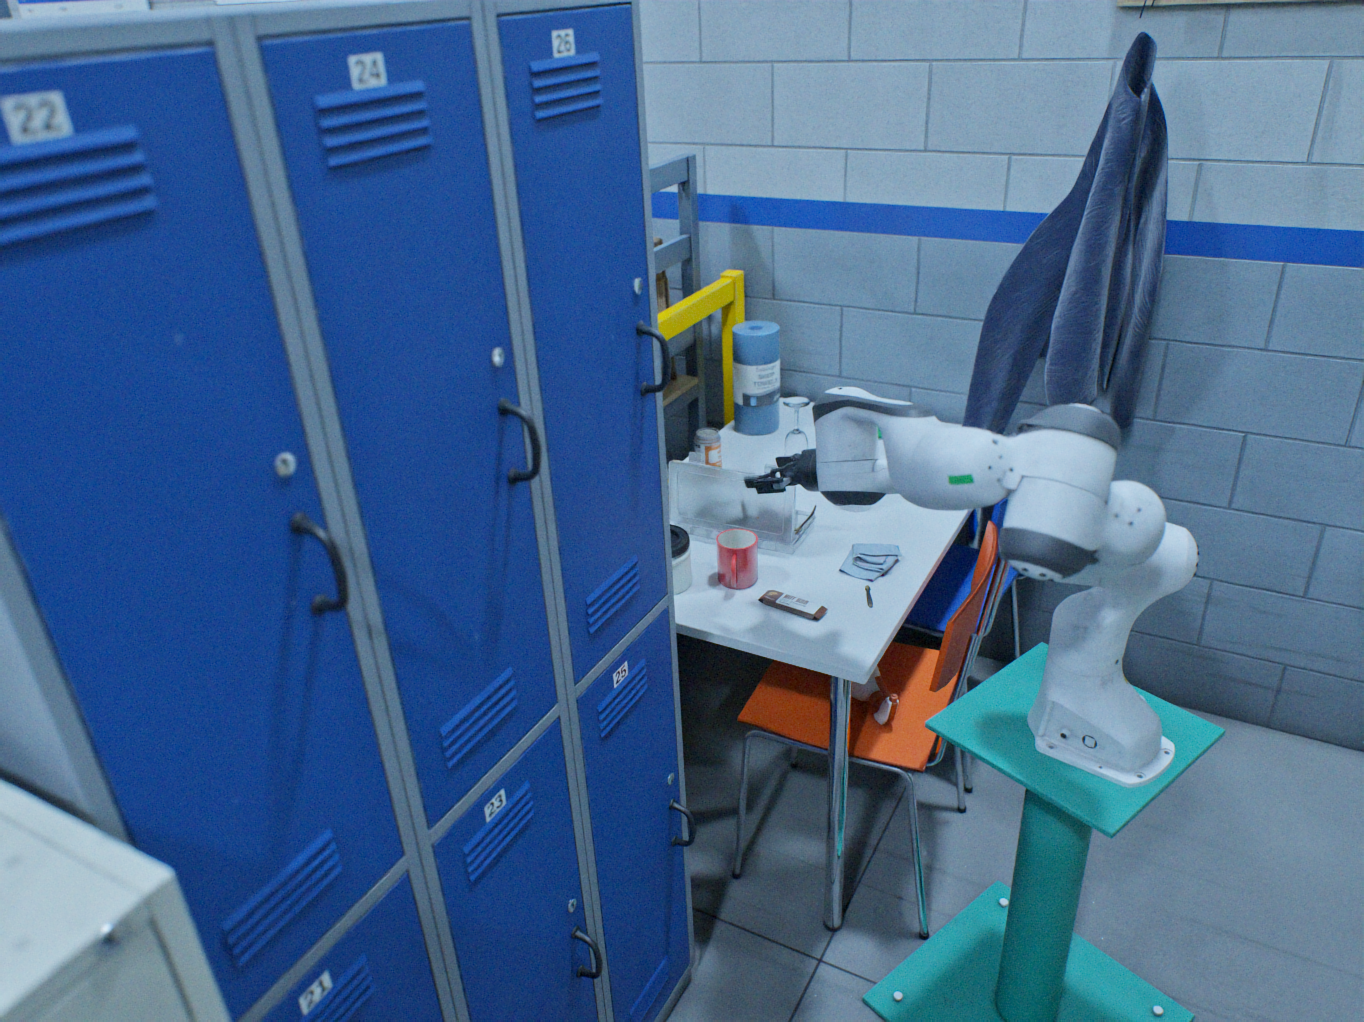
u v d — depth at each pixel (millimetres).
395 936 1202
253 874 987
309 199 895
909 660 2302
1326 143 2110
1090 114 2295
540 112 1146
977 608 1926
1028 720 1701
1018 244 2491
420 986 1265
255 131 837
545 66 1137
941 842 2417
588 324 1313
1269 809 2459
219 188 816
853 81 2514
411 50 965
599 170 1269
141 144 754
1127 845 2382
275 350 893
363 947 1154
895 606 1978
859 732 2096
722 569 2048
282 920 1031
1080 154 2340
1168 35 2161
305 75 867
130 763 845
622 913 1742
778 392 2707
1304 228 2191
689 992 2094
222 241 828
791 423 2792
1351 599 2471
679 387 2850
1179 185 2271
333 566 947
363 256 961
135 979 683
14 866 705
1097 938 2162
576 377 1312
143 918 680
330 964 1110
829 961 2143
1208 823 2429
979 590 1874
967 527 2757
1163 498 2586
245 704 939
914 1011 2018
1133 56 2140
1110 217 2245
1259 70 2111
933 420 1396
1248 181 2204
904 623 2469
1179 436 2502
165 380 807
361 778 1097
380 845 1146
